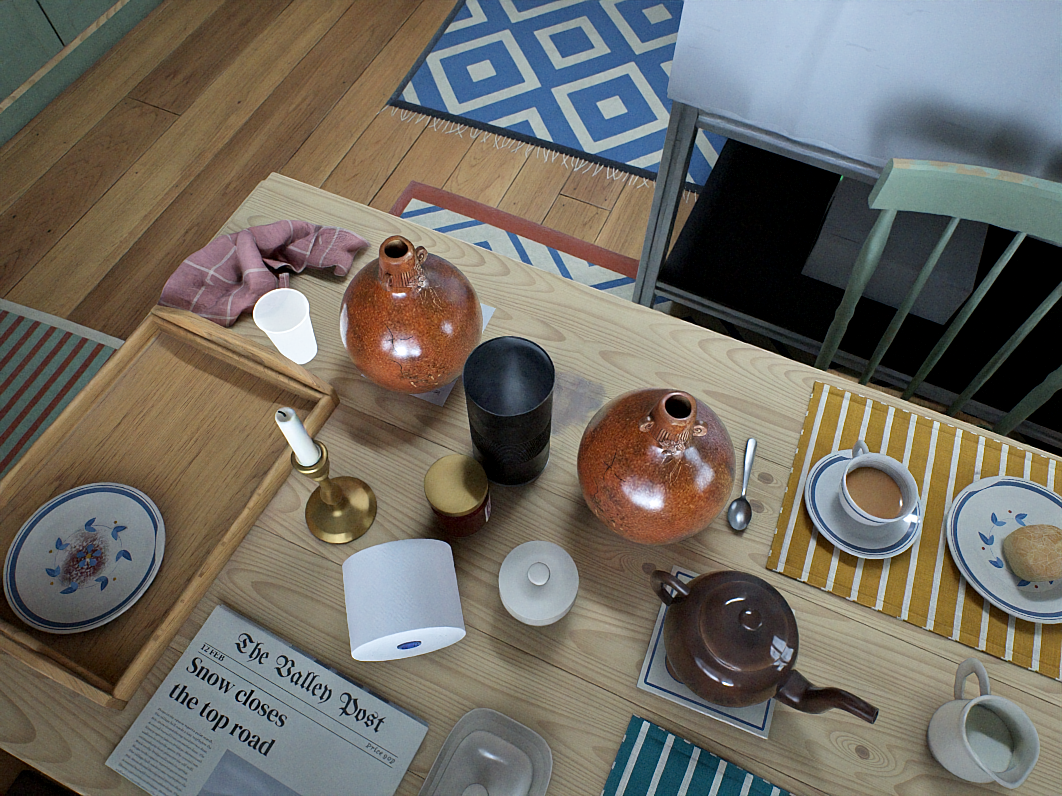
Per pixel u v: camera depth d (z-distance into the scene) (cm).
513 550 86.6
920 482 98.2
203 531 93.6
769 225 187.9
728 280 179.6
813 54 117.3
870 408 103.5
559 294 112.5
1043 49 102.9
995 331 173.2
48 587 89.4
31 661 79.9
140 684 85.4
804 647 88.3
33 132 234.7
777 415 103.0
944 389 167.1
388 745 82.3
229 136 234.5
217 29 259.3
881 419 102.6
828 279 178.0
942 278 164.0
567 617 89.7
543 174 227.9
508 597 83.8
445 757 81.7
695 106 135.5
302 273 114.0
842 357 174.5
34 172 226.6
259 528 94.7
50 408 187.6
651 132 236.2
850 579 92.0
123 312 202.4
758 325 178.6
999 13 101.4
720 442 83.6
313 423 98.7
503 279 113.8
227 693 84.7
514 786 75.5
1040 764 82.5
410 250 86.6
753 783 81.2
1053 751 83.2
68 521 93.3
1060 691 86.2
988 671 87.2
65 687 85.5
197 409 101.8
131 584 89.3
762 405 103.8
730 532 95.0
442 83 246.2
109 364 101.9
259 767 81.1
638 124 237.9
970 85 110.4
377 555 80.7
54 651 84.1
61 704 84.6
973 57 107.3
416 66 250.2
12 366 193.3
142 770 80.8
